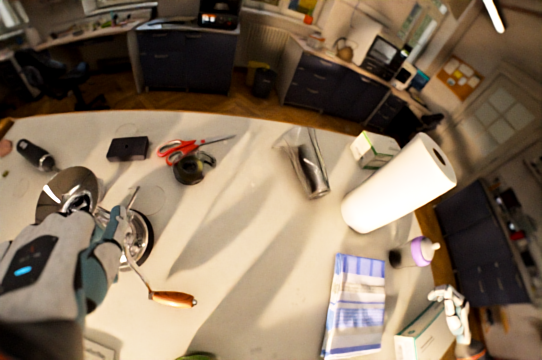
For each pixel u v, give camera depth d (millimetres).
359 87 1834
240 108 1932
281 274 312
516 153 832
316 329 260
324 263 340
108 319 190
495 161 1131
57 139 339
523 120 713
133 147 365
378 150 473
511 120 862
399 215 292
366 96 1942
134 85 1840
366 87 1824
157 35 1221
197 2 1406
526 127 686
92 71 1801
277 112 2042
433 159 198
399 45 1308
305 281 312
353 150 564
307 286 307
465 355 99
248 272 303
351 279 312
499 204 933
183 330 221
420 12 1353
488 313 796
